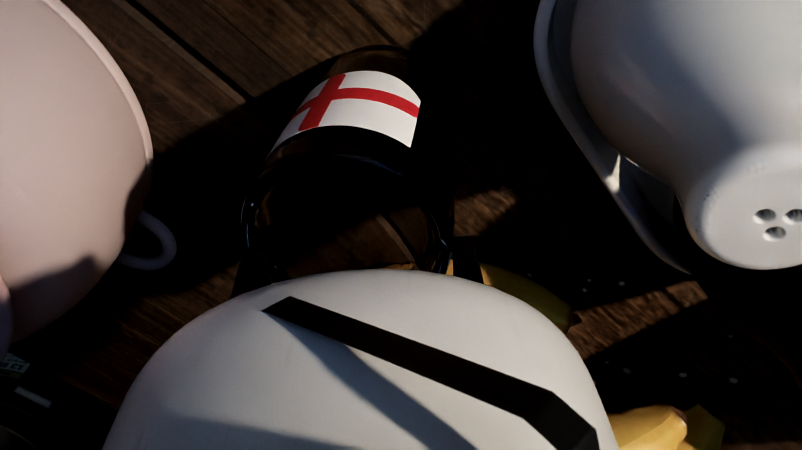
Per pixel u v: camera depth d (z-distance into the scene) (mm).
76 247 208
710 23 133
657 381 286
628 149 154
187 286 287
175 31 214
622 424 227
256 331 99
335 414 84
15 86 187
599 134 206
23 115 188
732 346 268
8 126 185
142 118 233
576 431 66
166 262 272
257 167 243
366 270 111
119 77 223
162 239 264
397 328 96
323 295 103
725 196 118
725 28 132
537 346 102
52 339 320
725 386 283
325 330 92
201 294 289
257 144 237
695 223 123
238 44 214
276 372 91
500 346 98
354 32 206
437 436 82
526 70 206
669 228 230
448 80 212
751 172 115
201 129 236
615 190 207
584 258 250
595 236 243
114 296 296
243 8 206
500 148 225
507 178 232
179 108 232
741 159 115
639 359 280
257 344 96
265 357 94
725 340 267
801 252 123
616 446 99
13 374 1722
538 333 105
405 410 84
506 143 224
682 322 264
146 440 91
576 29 165
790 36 129
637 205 216
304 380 89
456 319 100
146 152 238
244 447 82
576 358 109
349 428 82
